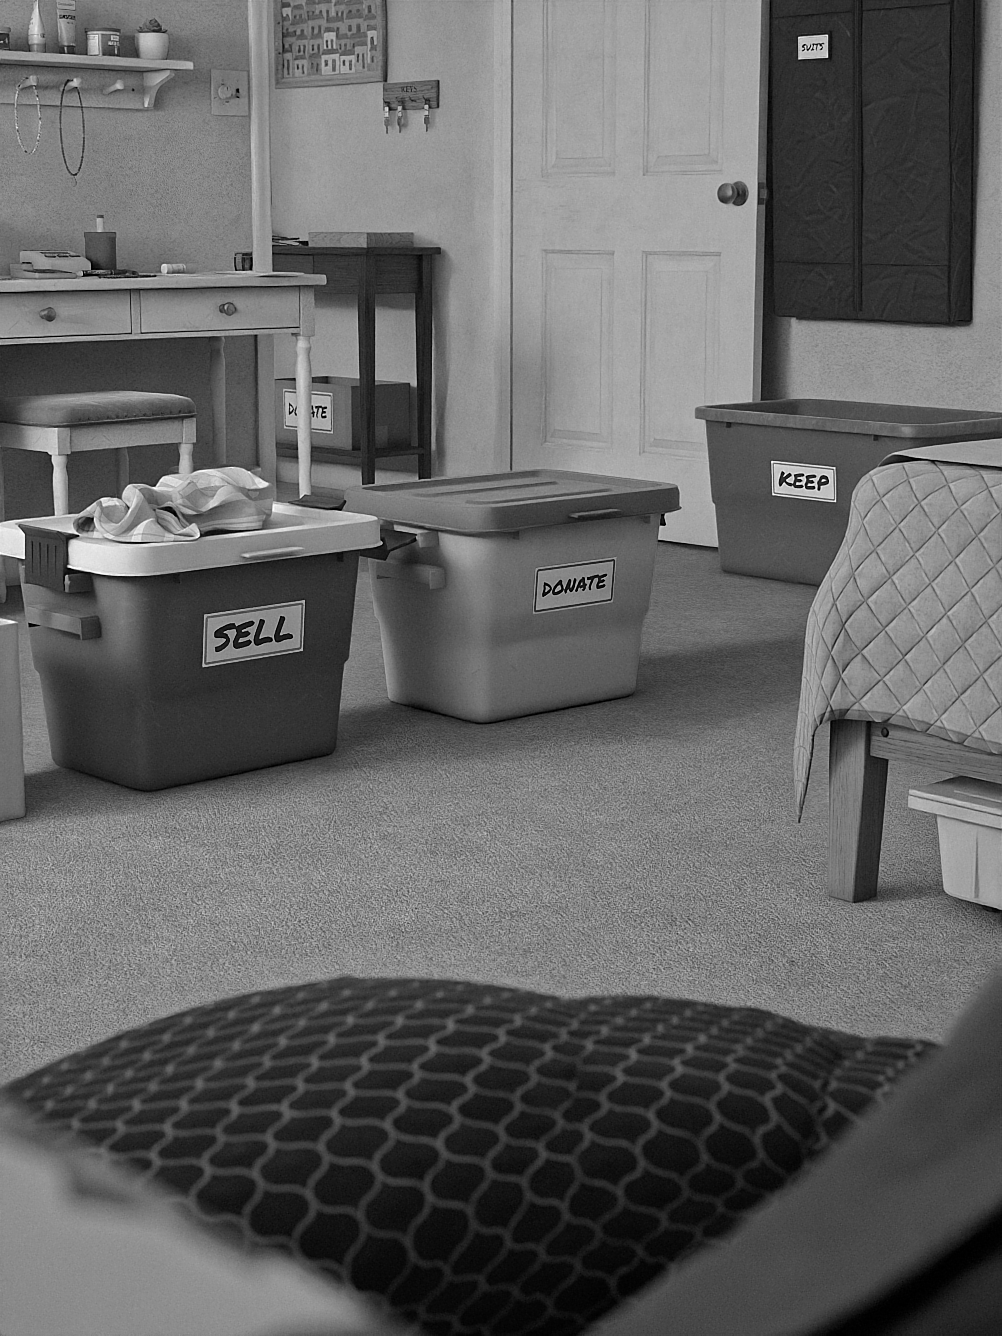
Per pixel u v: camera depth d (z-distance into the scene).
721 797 3.486
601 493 4.023
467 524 3.839
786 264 5.851
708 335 6.002
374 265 6.815
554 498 3.949
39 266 5.279
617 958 2.723
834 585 2.863
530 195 6.392
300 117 7.415
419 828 3.305
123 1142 0.780
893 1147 0.340
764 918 2.880
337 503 3.801
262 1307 0.215
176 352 5.749
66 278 5.019
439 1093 0.808
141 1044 0.865
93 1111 0.804
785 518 5.520
